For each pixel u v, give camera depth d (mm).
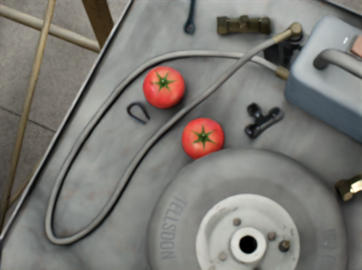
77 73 1892
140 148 1055
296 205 932
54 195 1032
